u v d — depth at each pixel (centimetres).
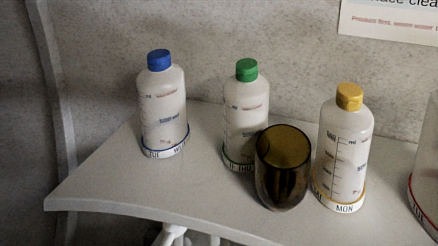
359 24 46.4
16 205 79.7
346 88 37.2
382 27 45.7
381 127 51.6
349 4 45.8
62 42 62.8
